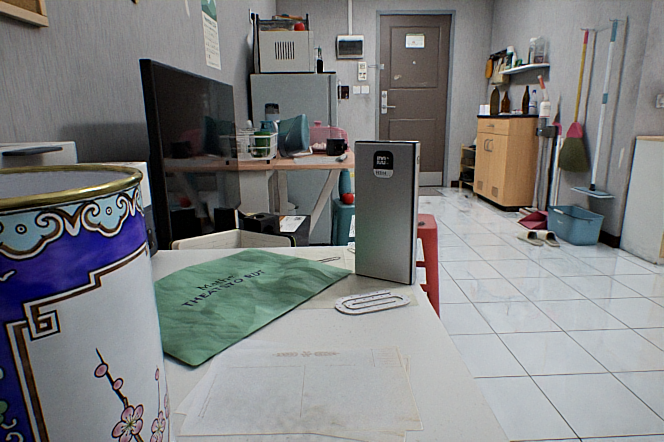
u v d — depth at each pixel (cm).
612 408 131.8
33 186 15.4
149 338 13.3
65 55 78.5
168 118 82.7
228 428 23.8
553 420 127.2
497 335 176.5
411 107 501.6
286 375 28.6
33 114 69.4
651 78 259.0
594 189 297.6
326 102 270.5
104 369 11.5
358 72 486.7
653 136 264.0
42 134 71.6
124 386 12.1
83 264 10.7
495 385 144.2
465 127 509.5
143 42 113.7
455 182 524.6
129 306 12.2
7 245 9.3
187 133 94.3
